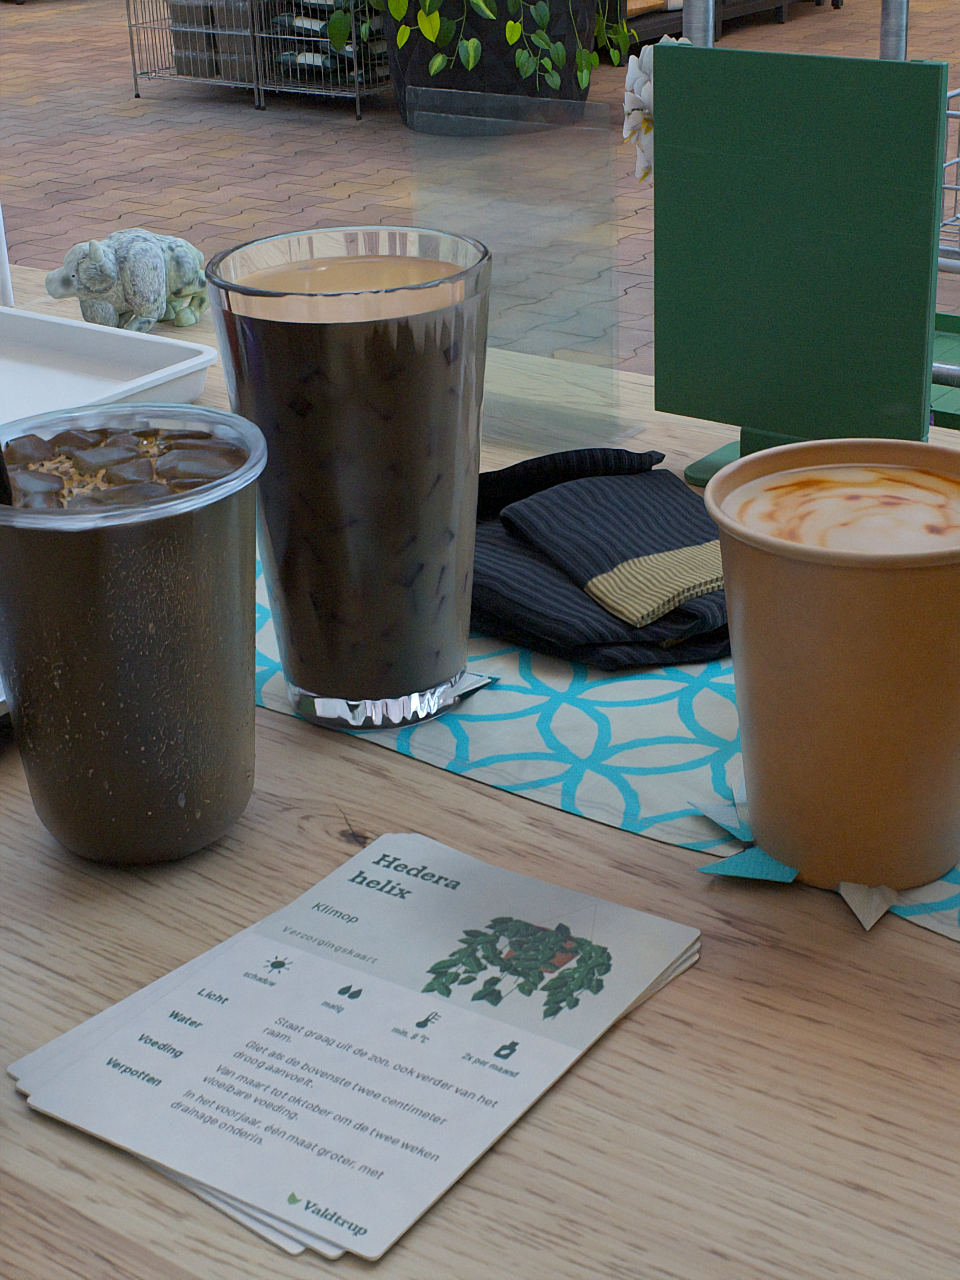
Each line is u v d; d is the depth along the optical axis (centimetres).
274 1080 48.6
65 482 55.5
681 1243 43.3
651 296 461.5
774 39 815.0
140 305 108.1
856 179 78.4
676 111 82.2
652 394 97.2
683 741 64.3
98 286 106.1
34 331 105.3
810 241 80.6
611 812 60.3
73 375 102.4
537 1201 44.7
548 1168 45.7
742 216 82.1
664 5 794.0
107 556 52.5
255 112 703.0
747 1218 43.9
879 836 54.5
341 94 681.1
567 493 75.2
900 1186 44.7
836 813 54.4
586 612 69.6
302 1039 50.1
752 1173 45.3
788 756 54.3
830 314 81.3
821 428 83.4
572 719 66.0
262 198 573.4
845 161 78.4
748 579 52.7
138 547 52.6
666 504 76.0
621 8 753.7
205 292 111.7
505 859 58.2
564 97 648.0
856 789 53.8
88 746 55.4
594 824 59.8
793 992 51.6
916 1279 42.0
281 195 576.1
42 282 121.7
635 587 70.4
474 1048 49.5
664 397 87.6
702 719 65.6
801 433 84.1
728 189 82.0
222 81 713.5
